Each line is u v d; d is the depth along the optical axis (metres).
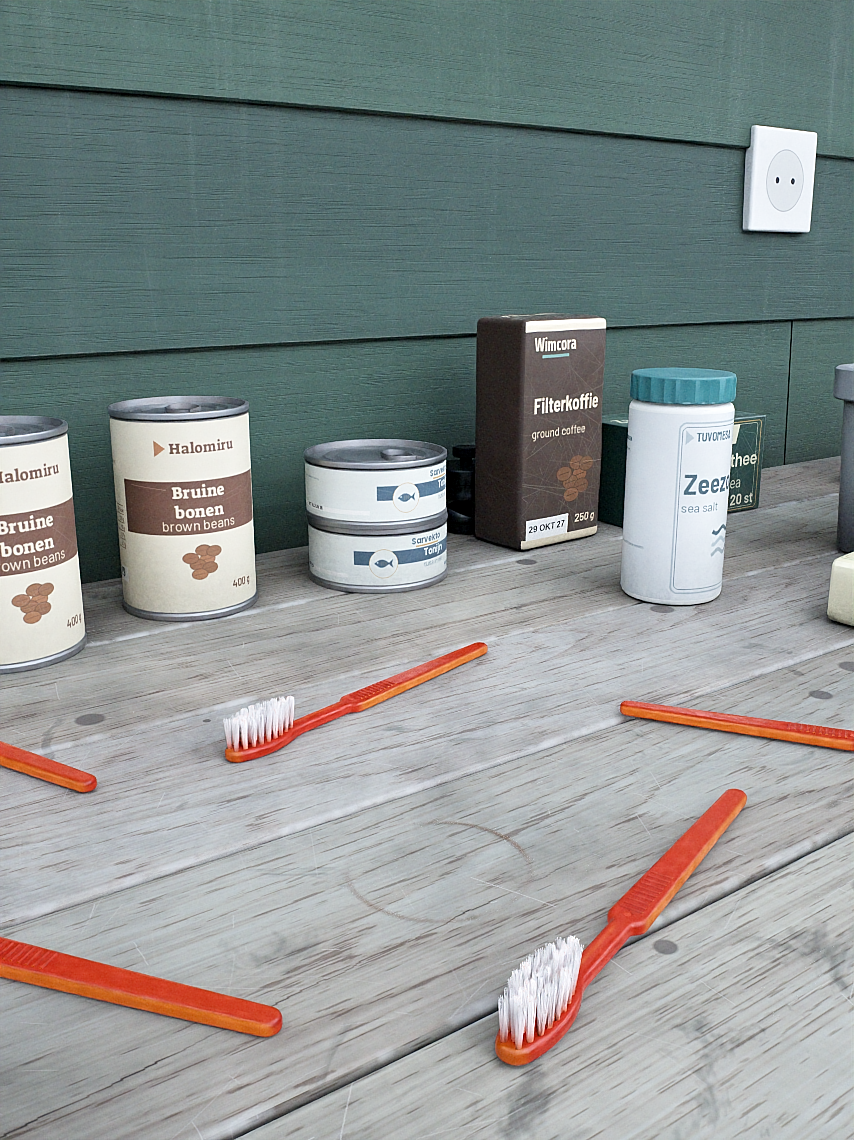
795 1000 0.277
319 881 0.332
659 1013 0.273
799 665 0.509
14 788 0.390
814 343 0.997
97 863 0.342
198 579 0.567
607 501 0.777
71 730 0.439
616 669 0.504
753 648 0.531
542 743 0.429
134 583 0.574
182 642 0.540
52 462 0.494
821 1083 0.249
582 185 0.794
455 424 0.775
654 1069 0.254
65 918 0.313
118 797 0.384
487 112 0.728
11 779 0.397
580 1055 0.259
